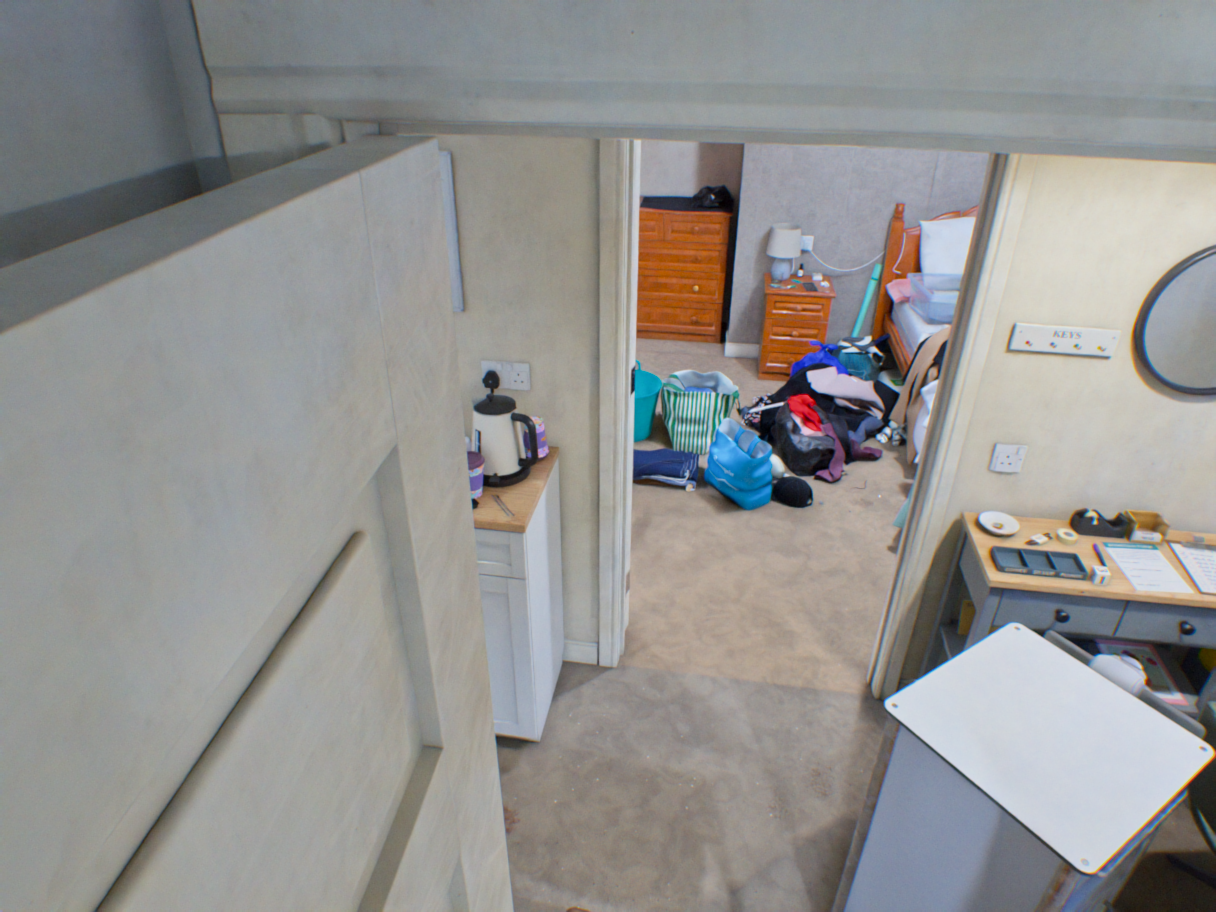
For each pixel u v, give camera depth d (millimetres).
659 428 4381
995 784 1355
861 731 2536
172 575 213
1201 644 1973
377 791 391
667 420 4161
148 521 202
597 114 386
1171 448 2062
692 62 365
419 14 374
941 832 1484
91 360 178
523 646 2228
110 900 209
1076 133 354
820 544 3433
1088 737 1441
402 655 438
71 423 173
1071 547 2087
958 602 2425
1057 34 334
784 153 4611
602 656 2771
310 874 321
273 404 260
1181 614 1940
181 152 439
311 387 285
